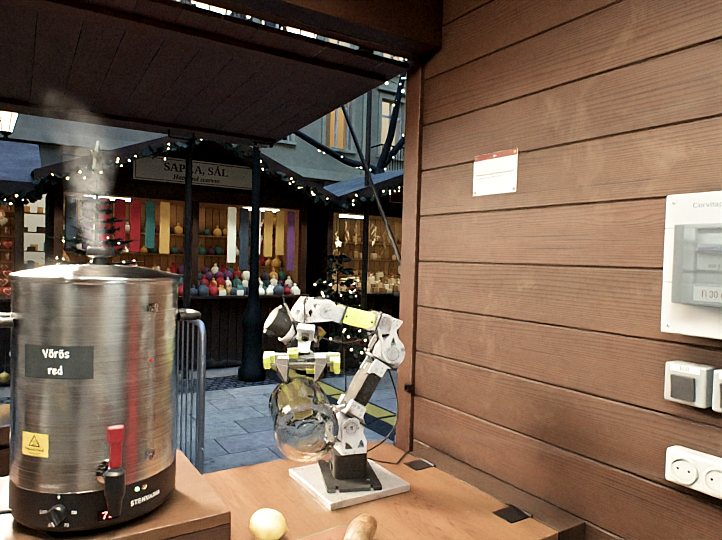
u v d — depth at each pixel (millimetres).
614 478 1106
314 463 1440
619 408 1098
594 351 1146
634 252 1074
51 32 1415
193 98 1924
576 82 1188
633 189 1076
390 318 1300
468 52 1471
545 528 1123
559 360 1219
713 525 949
